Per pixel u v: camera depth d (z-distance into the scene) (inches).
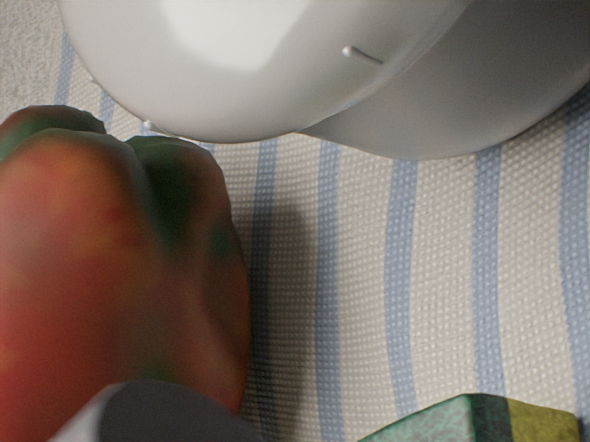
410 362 10.40
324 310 11.24
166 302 10.40
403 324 10.50
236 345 10.97
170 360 10.42
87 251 10.07
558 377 9.47
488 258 10.08
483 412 8.56
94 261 10.08
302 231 11.60
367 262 10.88
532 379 9.62
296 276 11.56
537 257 9.71
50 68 14.98
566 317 9.48
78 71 14.47
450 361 10.14
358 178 11.09
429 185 10.60
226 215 11.20
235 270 11.16
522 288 9.77
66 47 14.70
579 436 9.22
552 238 9.63
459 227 10.33
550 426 8.98
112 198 10.21
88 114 11.60
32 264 10.04
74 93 14.45
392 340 10.57
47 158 10.36
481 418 8.54
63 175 10.24
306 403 11.16
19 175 10.34
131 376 10.22
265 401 11.62
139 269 10.21
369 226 10.92
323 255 11.36
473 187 10.29
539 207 9.78
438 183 10.55
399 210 10.75
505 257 9.95
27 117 11.23
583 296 9.40
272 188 11.97
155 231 10.41
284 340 11.52
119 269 10.13
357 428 10.75
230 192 12.38
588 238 9.42
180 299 10.47
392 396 10.54
